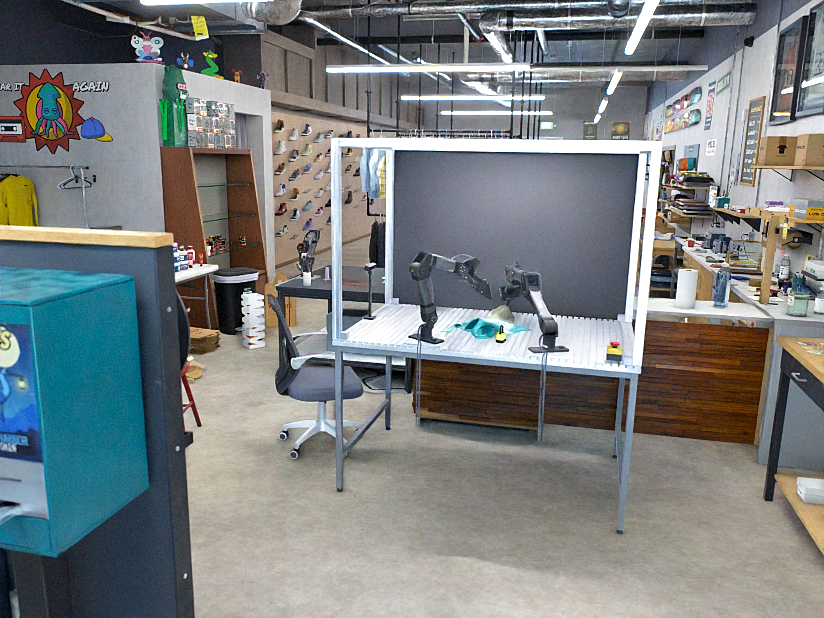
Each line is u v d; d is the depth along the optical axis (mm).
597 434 4442
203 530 3215
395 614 2647
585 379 4211
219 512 3380
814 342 3349
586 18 7136
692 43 10649
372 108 14061
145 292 1767
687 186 8169
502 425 4410
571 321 3899
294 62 10212
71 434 1534
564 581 2876
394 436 4348
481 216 4044
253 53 9069
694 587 2852
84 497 1591
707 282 5904
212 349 6153
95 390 1604
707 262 6045
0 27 7105
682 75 11004
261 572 2898
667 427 4159
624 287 3912
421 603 2715
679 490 3699
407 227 4176
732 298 5257
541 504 3519
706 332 3987
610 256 3897
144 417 1849
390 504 3490
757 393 3991
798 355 3147
